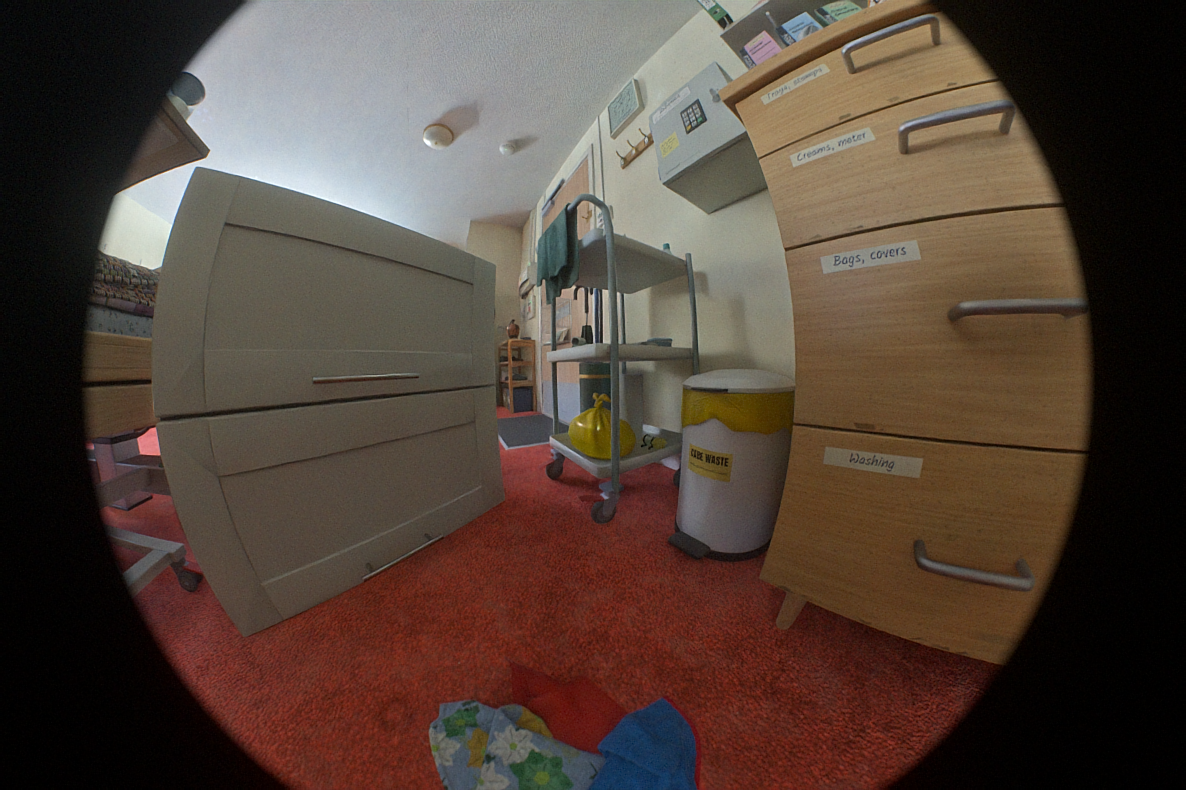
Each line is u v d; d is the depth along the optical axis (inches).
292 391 9.21
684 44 21.75
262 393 7.31
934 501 2.95
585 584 15.43
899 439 4.59
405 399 17.57
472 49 24.10
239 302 5.61
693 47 20.70
